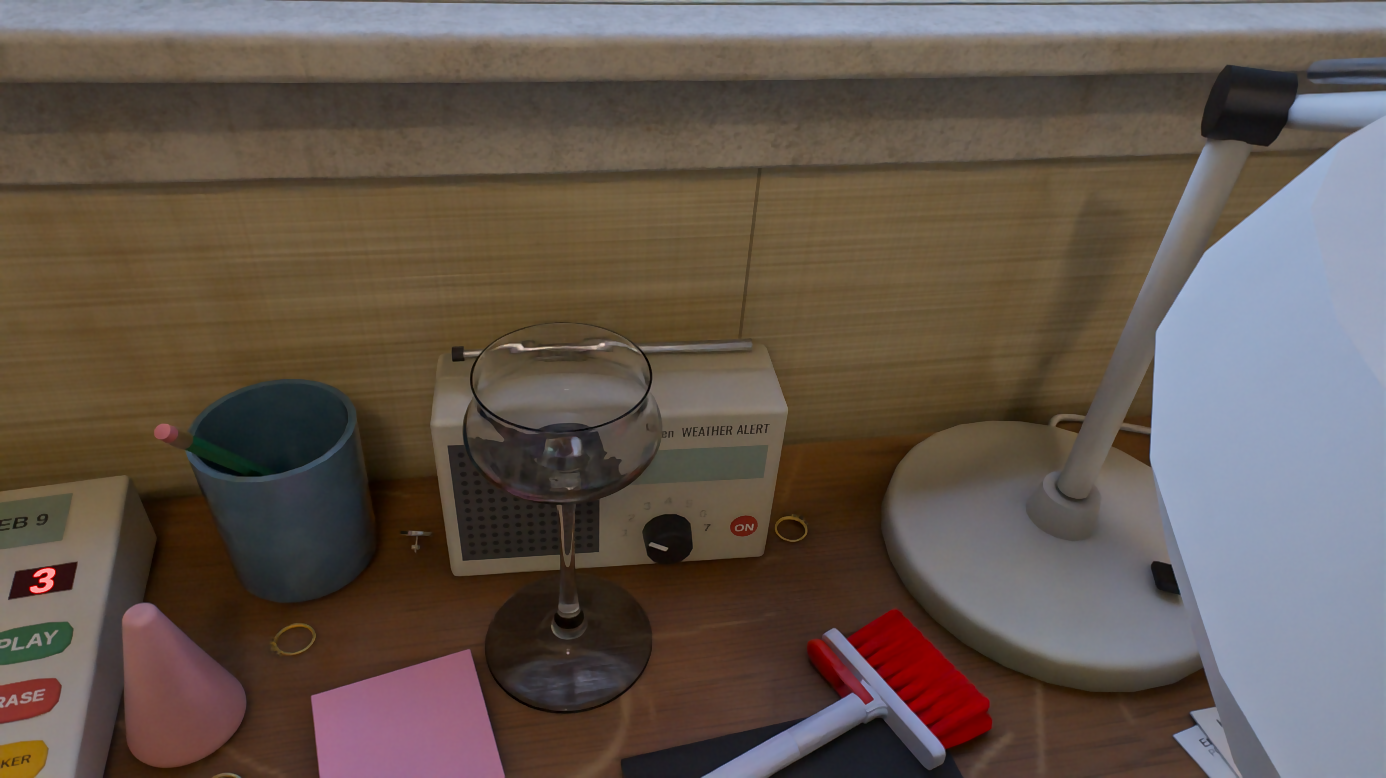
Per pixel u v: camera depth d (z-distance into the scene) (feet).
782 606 1.678
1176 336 0.294
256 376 1.722
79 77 1.207
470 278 1.677
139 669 1.286
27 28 1.173
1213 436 0.240
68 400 1.682
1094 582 1.651
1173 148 1.740
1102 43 1.444
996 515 1.765
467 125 1.462
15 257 1.503
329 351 1.718
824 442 2.111
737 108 1.528
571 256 1.687
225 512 1.476
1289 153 1.847
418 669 1.494
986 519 1.758
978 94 1.595
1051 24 1.452
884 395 2.054
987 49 1.413
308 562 1.557
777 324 1.873
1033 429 2.004
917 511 1.782
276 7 1.297
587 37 1.296
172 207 1.497
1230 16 1.537
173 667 1.307
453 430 1.466
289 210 1.536
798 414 2.041
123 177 1.416
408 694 1.458
